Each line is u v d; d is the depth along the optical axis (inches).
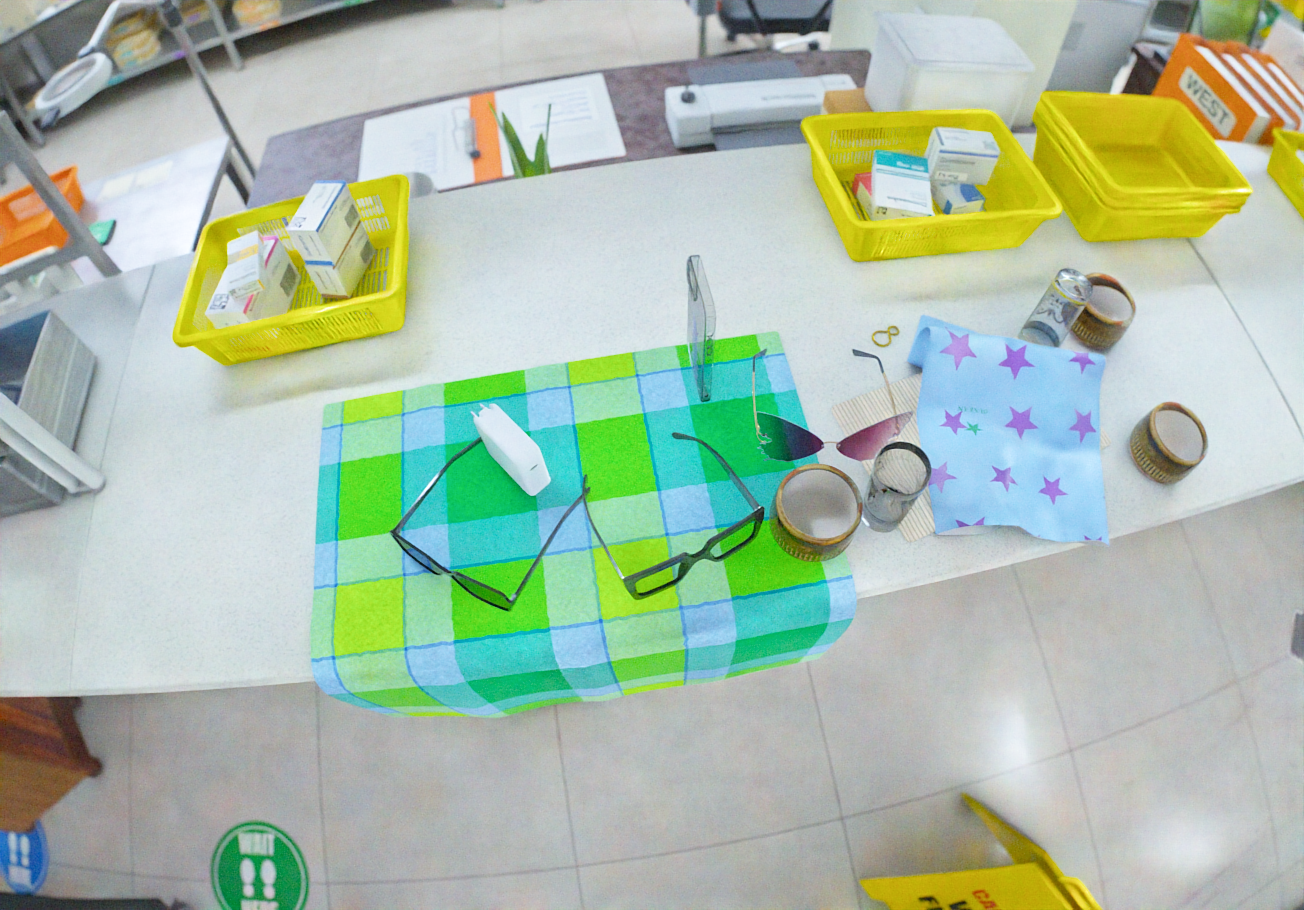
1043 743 58.55
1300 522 66.59
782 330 33.37
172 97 119.55
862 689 62.46
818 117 35.91
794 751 60.15
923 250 34.91
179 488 30.65
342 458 30.88
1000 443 29.17
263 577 28.39
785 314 33.83
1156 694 59.47
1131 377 31.45
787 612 27.04
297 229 31.09
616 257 36.01
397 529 27.44
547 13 120.99
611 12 119.91
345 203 33.09
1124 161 38.36
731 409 31.23
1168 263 35.17
